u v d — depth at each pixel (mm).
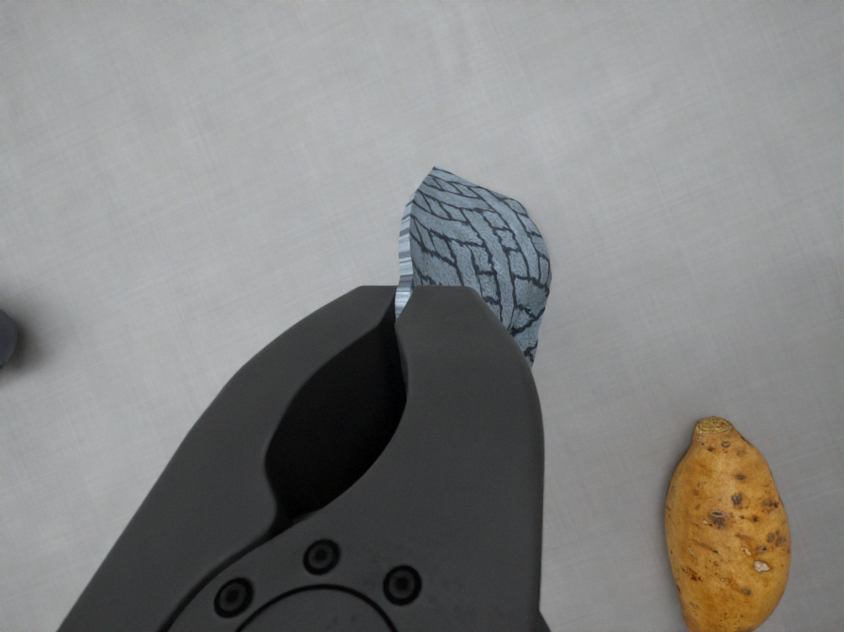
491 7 283
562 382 289
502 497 77
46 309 317
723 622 245
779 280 275
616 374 285
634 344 284
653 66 276
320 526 77
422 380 99
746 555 237
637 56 277
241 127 300
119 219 310
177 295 309
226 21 298
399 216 293
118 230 310
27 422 322
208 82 301
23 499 325
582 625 294
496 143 286
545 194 285
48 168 313
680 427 283
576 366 287
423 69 288
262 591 70
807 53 268
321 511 79
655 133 278
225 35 298
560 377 288
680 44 274
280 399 99
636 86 277
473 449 84
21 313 319
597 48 278
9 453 324
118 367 315
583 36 279
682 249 279
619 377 285
